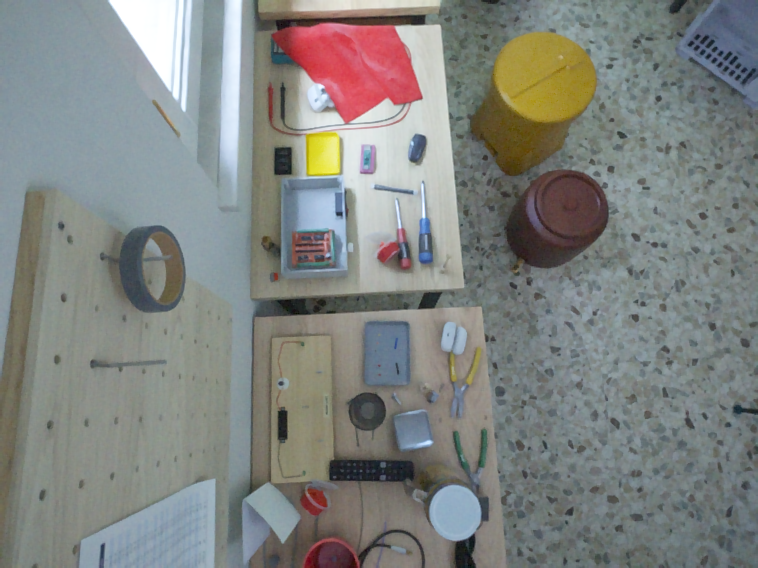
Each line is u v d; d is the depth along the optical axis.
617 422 1.815
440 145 1.216
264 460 1.055
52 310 0.395
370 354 1.108
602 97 2.141
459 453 1.052
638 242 1.983
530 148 1.872
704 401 1.836
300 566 1.007
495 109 1.800
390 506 1.036
